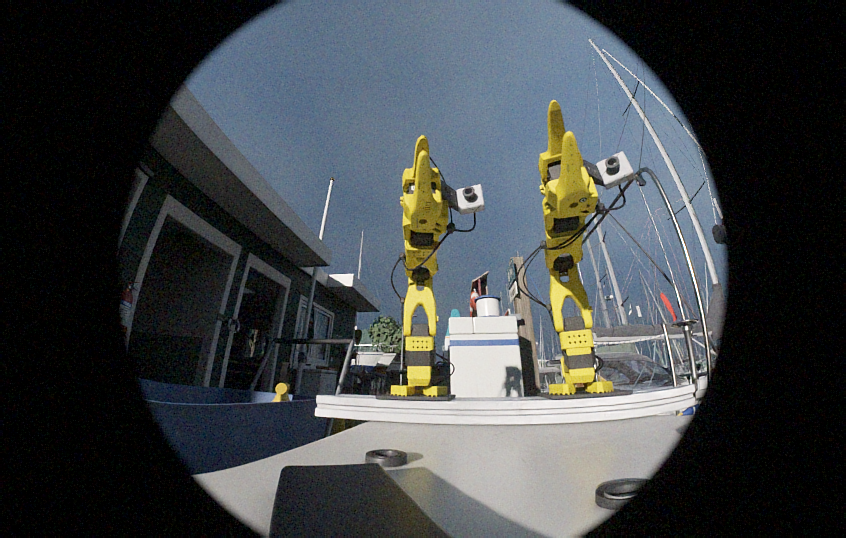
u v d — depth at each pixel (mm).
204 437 493
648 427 298
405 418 467
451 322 1112
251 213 3154
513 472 193
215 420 530
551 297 478
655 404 390
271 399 1141
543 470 193
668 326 5858
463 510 132
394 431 381
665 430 257
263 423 689
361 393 5946
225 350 2986
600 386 408
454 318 1117
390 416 474
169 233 3532
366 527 86
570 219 351
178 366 2793
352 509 101
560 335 445
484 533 106
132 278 1904
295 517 87
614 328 6048
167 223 3281
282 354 4099
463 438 333
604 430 325
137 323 3127
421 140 259
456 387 1013
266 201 2992
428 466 215
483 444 296
